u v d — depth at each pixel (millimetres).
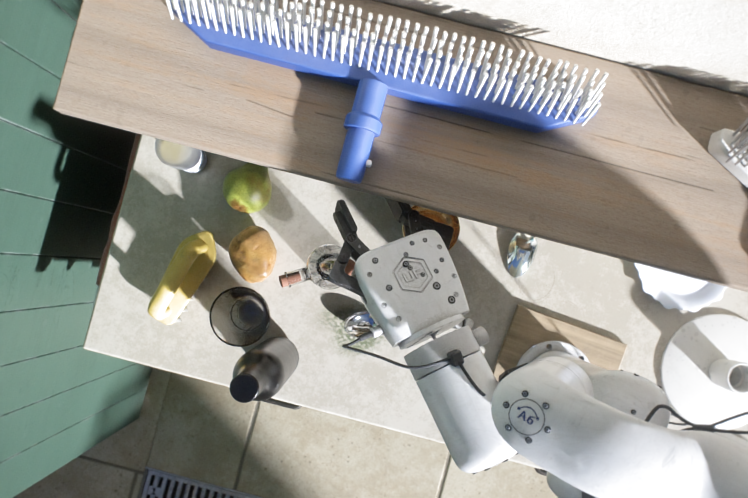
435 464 1869
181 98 636
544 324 989
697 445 487
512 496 1866
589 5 543
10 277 1003
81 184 1151
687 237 632
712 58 581
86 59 637
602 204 633
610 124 635
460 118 635
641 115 635
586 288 1001
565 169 634
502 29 635
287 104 636
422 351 602
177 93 636
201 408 1873
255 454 1870
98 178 1210
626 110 635
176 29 638
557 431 494
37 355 1156
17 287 1030
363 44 582
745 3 480
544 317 989
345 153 605
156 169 1006
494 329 999
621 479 477
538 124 612
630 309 1000
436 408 599
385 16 638
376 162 634
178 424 1872
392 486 1867
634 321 1000
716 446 495
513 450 577
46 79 959
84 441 1489
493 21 623
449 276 635
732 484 479
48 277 1121
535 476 1868
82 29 638
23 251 1020
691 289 994
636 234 633
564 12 567
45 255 1097
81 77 637
